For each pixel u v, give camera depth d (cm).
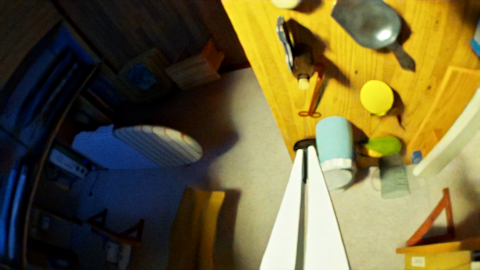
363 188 71.9
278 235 10.7
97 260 92.4
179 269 66.2
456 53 22.5
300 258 9.6
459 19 16.1
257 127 101.3
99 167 125.7
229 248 76.2
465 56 21.9
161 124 130.1
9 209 51.2
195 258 66.8
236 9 25.5
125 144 77.3
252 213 80.8
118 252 82.8
